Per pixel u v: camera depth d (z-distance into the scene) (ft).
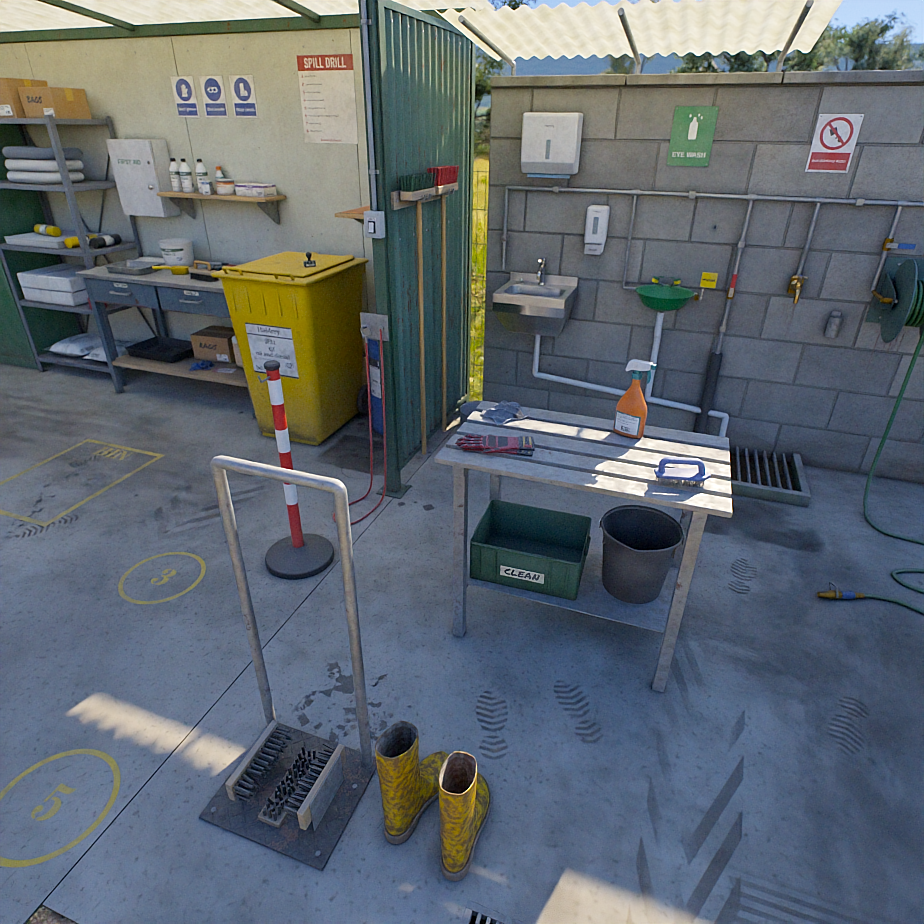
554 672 7.150
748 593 8.394
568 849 5.400
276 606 8.086
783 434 11.487
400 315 9.462
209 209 13.509
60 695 6.802
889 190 9.303
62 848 5.369
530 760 6.155
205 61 12.021
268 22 11.236
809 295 10.303
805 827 5.588
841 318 10.097
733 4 7.338
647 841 5.467
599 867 5.271
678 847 5.423
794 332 10.637
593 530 9.672
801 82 9.023
